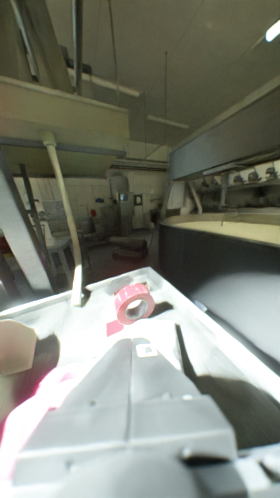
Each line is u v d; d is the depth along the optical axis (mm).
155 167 4892
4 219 321
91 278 1998
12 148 492
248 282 767
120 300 275
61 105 371
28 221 370
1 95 317
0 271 370
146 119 3065
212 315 1198
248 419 165
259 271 703
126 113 449
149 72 2064
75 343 275
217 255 919
